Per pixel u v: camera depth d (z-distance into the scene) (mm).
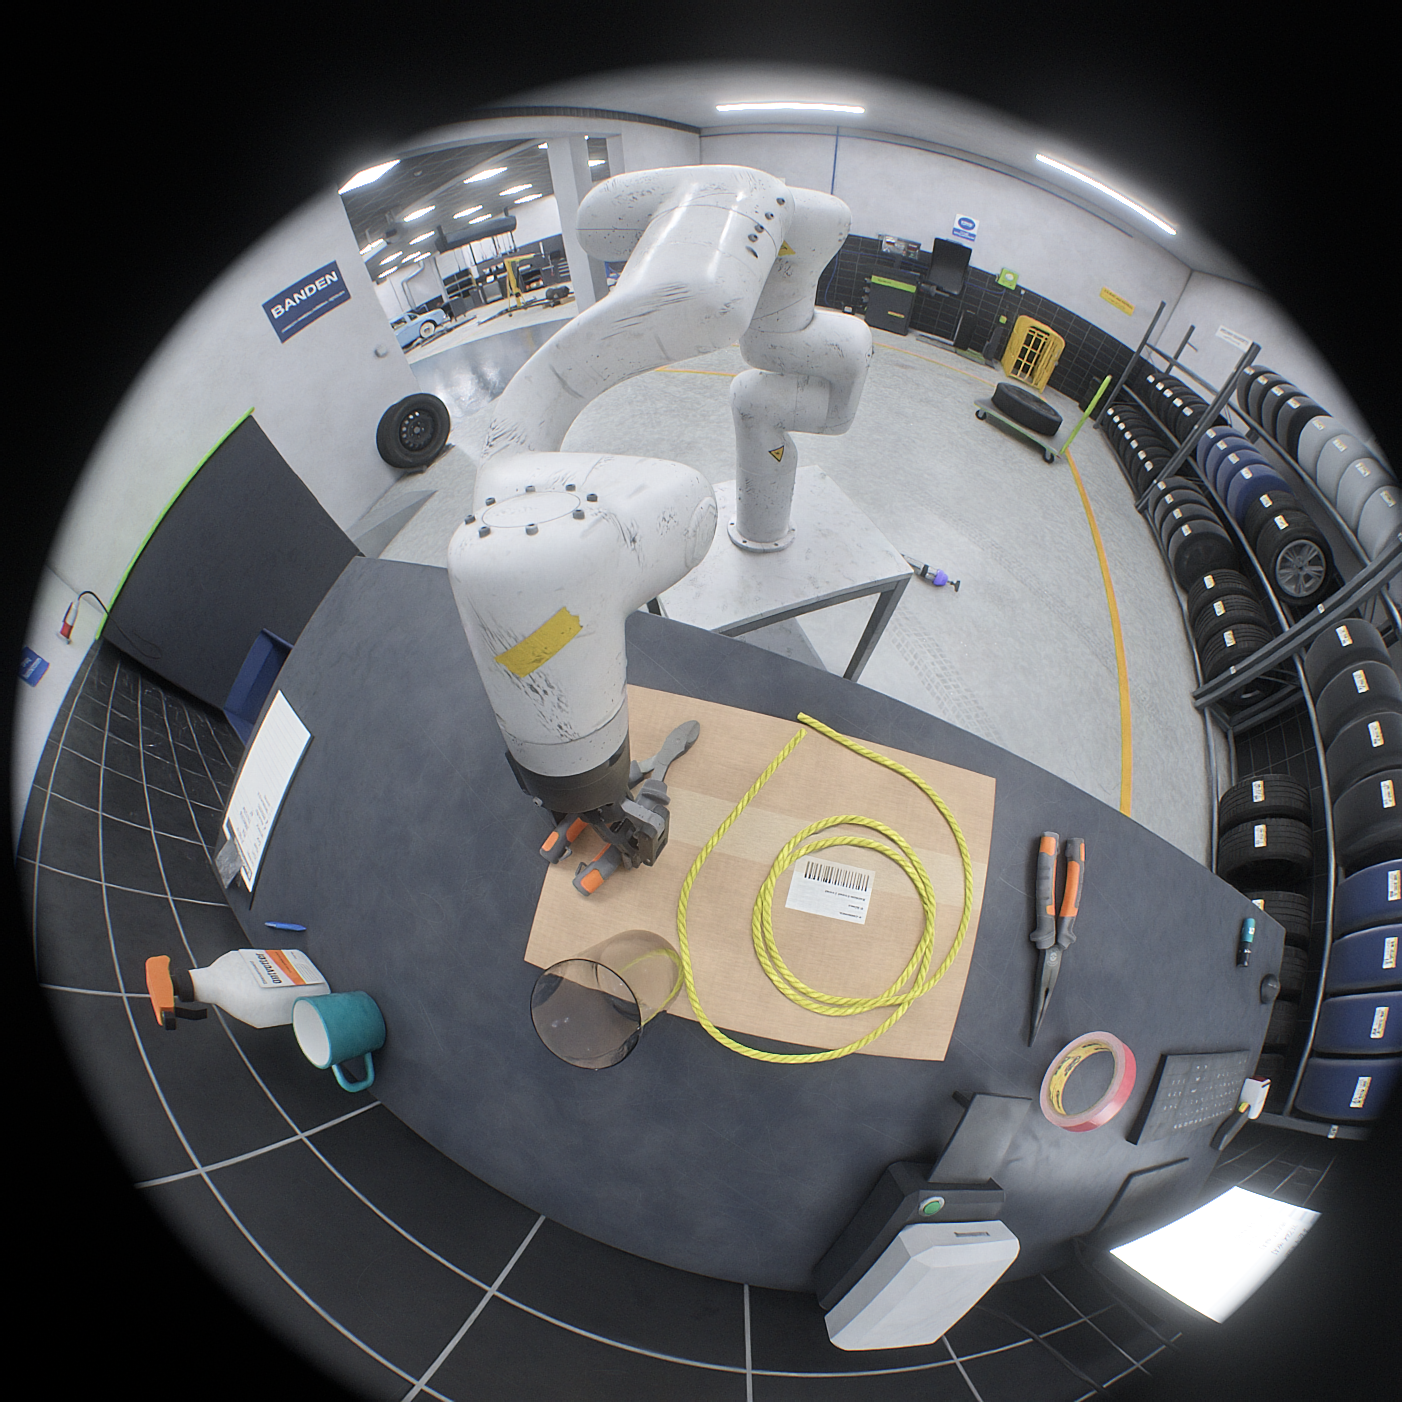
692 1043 330
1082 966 339
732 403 403
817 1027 331
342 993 289
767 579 635
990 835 377
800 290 209
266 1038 217
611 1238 256
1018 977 340
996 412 1955
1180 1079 258
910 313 2616
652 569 170
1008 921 357
